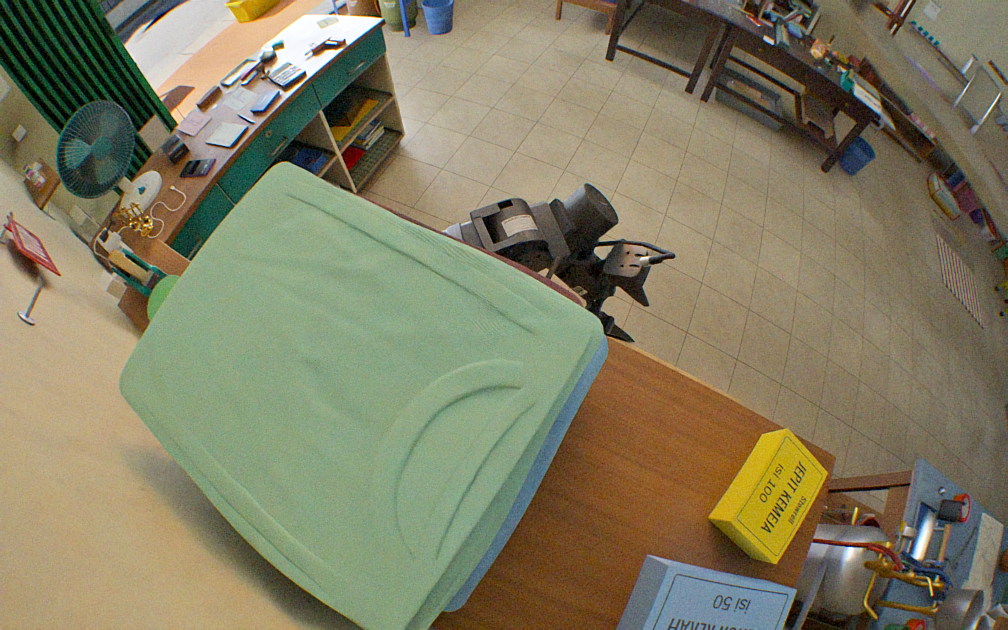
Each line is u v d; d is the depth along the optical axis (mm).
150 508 189
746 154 2212
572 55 2488
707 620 239
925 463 800
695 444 333
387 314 239
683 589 249
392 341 234
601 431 338
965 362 1754
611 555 304
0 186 438
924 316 1869
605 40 2585
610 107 2292
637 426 339
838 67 1649
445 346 235
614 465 328
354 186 1927
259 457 213
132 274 591
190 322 236
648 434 336
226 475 207
